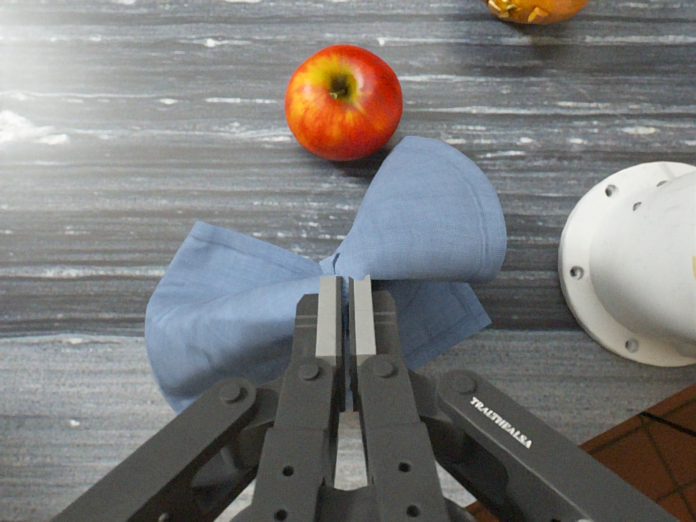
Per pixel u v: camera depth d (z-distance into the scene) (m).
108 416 0.352
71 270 0.357
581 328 0.349
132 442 0.351
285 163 0.358
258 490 0.104
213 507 0.128
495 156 0.356
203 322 0.249
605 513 0.102
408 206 0.195
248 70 0.362
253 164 0.359
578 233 0.342
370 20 0.362
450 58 0.360
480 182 0.213
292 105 0.308
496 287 0.352
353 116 0.300
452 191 0.206
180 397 0.339
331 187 0.357
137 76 0.363
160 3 0.366
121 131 0.362
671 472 1.205
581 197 0.353
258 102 0.361
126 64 0.364
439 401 0.128
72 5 0.367
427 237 0.186
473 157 0.356
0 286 0.358
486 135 0.357
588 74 0.358
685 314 0.258
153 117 0.362
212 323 0.242
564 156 0.355
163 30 0.365
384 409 0.125
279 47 0.363
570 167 0.355
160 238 0.357
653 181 0.343
